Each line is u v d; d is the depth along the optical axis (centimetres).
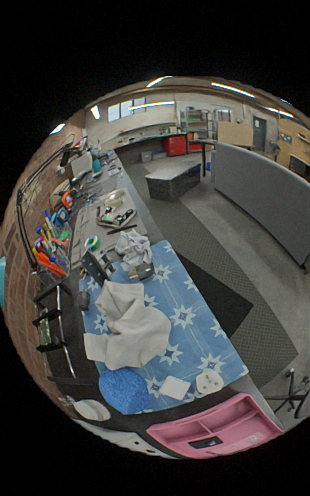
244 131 149.8
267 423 13.5
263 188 123.1
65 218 60.8
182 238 153.1
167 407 21.5
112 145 269.9
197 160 307.9
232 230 157.9
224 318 107.3
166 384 22.0
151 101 181.5
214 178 190.2
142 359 26.6
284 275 124.4
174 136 290.9
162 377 26.3
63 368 23.1
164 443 10.5
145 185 231.9
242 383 24.4
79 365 25.4
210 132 347.0
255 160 110.3
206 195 200.2
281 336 93.9
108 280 40.5
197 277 127.7
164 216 175.1
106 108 129.5
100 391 22.0
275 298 112.8
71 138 89.1
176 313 35.0
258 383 75.0
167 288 38.7
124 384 22.5
